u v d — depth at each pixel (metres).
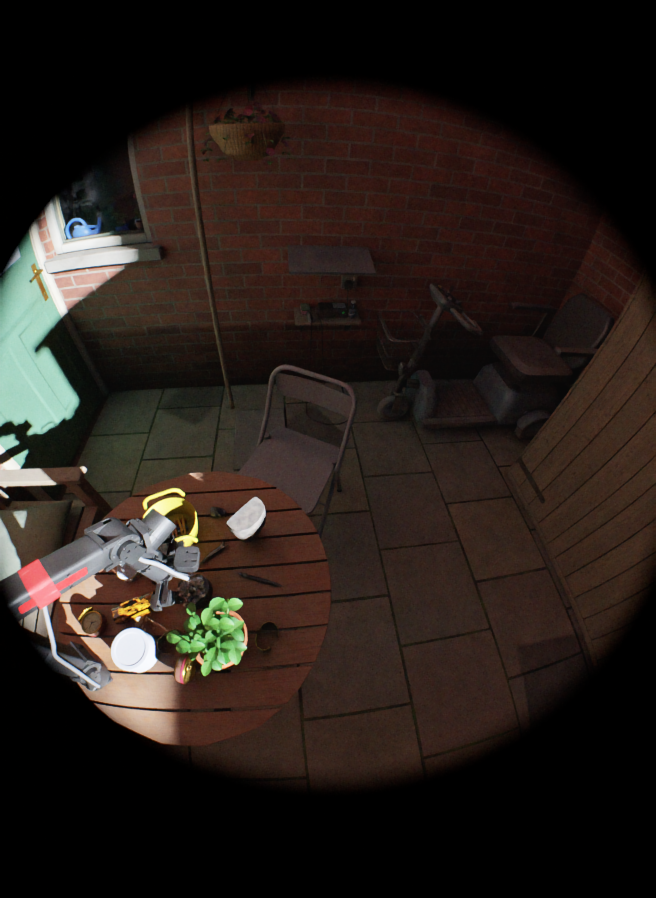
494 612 1.406
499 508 1.789
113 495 1.698
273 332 2.080
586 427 1.349
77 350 1.888
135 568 0.575
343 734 1.075
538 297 2.074
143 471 1.819
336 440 2.065
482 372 2.175
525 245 1.786
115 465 1.832
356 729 1.089
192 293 1.811
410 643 1.314
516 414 2.020
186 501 0.851
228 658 0.543
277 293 1.883
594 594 1.282
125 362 2.095
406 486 1.859
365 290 1.933
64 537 1.093
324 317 1.878
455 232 1.708
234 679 0.641
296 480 1.309
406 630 1.348
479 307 2.102
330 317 1.883
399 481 1.880
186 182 1.375
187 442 1.983
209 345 2.093
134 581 0.762
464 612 1.405
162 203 1.427
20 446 1.379
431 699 1.165
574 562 1.419
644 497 1.060
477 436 2.162
